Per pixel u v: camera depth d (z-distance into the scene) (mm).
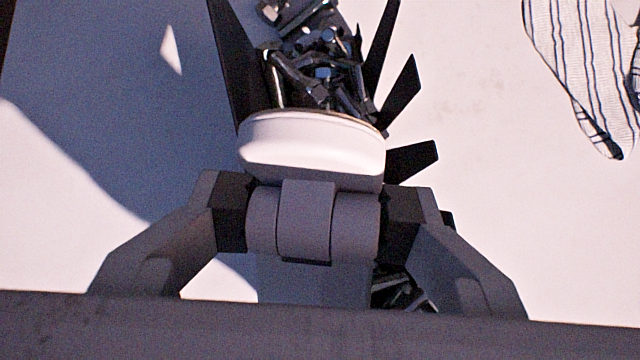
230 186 99
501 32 322
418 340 62
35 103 330
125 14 330
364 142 75
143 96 328
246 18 328
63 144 328
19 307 60
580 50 315
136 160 326
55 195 327
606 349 64
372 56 260
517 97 320
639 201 316
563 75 315
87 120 328
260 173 92
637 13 320
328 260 97
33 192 327
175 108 327
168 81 328
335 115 74
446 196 319
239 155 80
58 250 325
